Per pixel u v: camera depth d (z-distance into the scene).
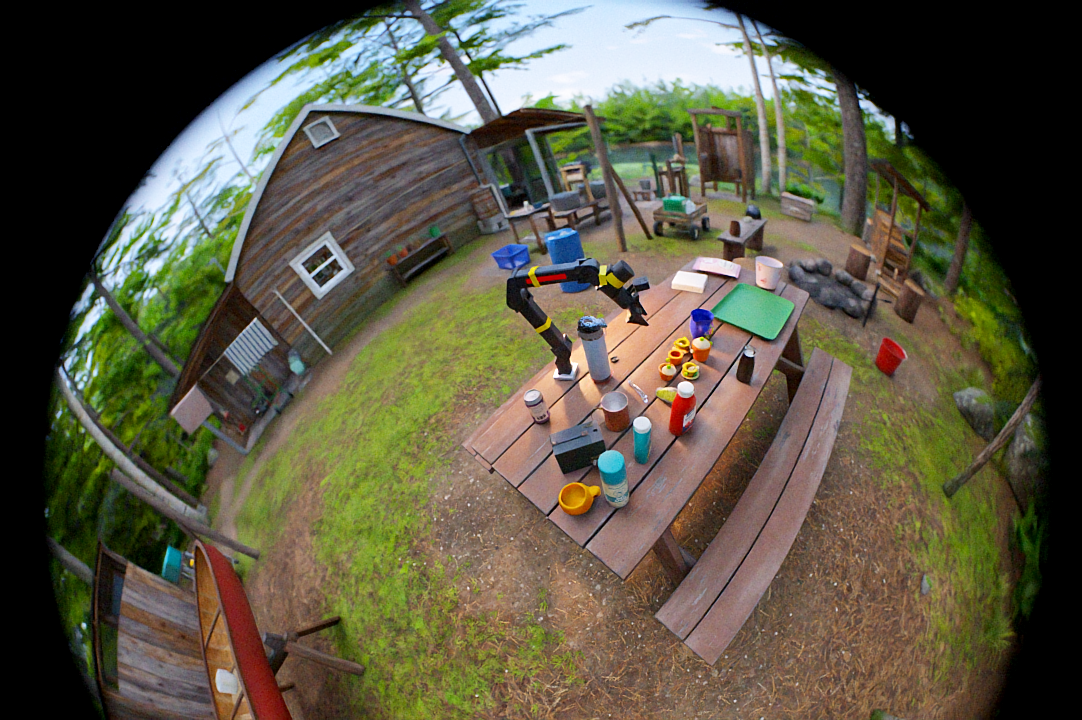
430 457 2.235
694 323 0.952
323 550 2.167
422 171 3.741
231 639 0.882
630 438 0.919
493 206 4.882
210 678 0.824
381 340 3.880
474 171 4.369
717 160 3.541
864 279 1.821
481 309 3.241
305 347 4.445
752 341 0.961
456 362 2.778
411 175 3.669
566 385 1.108
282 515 2.676
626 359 1.088
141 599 0.883
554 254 2.460
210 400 6.173
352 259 4.129
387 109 2.046
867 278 1.855
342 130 1.940
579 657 1.306
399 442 2.455
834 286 1.924
